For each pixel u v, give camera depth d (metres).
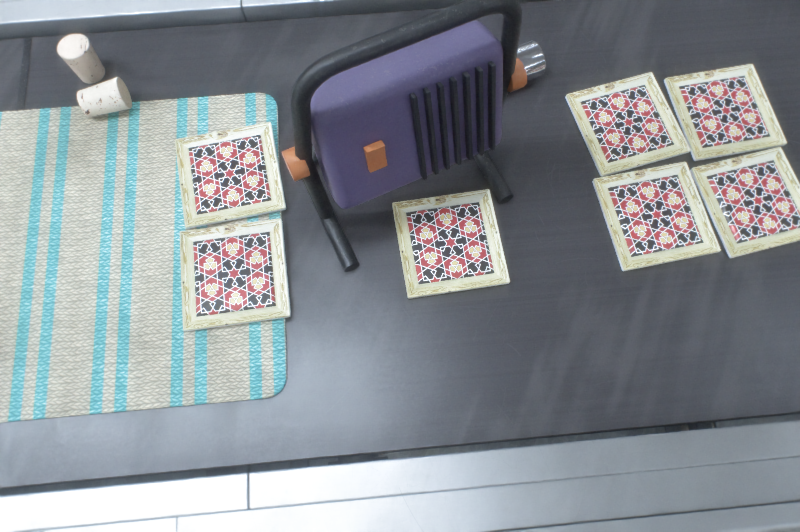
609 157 0.637
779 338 0.586
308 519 0.518
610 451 0.537
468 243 0.606
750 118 0.652
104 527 0.516
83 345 0.577
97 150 0.641
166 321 0.584
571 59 0.684
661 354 0.581
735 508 0.522
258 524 0.517
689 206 0.622
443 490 0.527
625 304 0.596
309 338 0.584
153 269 0.600
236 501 0.523
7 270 0.599
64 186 0.628
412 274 0.598
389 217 0.623
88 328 0.582
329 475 0.530
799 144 0.652
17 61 0.679
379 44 0.401
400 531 0.516
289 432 0.557
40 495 0.523
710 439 0.541
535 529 0.514
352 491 0.526
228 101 0.660
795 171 0.642
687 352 0.582
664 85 0.674
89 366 0.571
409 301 0.596
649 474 0.531
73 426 0.558
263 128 0.642
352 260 0.593
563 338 0.585
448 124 0.502
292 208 0.626
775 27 0.699
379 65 0.467
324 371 0.574
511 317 0.591
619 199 0.622
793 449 0.538
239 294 0.585
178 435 0.556
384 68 0.464
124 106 0.638
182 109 0.657
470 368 0.576
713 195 0.627
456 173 0.639
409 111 0.474
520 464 0.533
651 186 0.627
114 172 0.633
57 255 0.604
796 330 0.589
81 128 0.649
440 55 0.465
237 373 0.569
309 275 0.604
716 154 0.639
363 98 0.451
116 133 0.647
